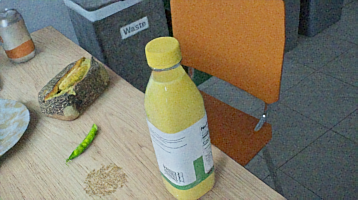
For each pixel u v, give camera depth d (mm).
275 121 1813
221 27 1128
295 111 1845
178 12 1229
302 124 1773
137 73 1831
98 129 762
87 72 826
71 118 788
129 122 764
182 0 1197
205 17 1159
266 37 1014
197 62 1260
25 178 690
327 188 1495
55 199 643
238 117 1185
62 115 786
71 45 1043
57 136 764
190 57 1273
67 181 669
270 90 1068
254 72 1094
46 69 966
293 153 1650
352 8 2494
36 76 947
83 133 759
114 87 863
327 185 1505
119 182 649
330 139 1680
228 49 1140
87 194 640
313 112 1823
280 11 949
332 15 2336
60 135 765
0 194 670
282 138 1725
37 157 726
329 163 1583
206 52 1213
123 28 1696
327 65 2081
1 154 716
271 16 977
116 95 839
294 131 1747
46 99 792
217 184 616
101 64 860
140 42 1773
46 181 677
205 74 2107
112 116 786
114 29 1674
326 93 1911
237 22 1076
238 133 1134
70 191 651
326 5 2257
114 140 730
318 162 1595
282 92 1967
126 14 1678
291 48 2231
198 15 1176
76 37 1984
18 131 768
